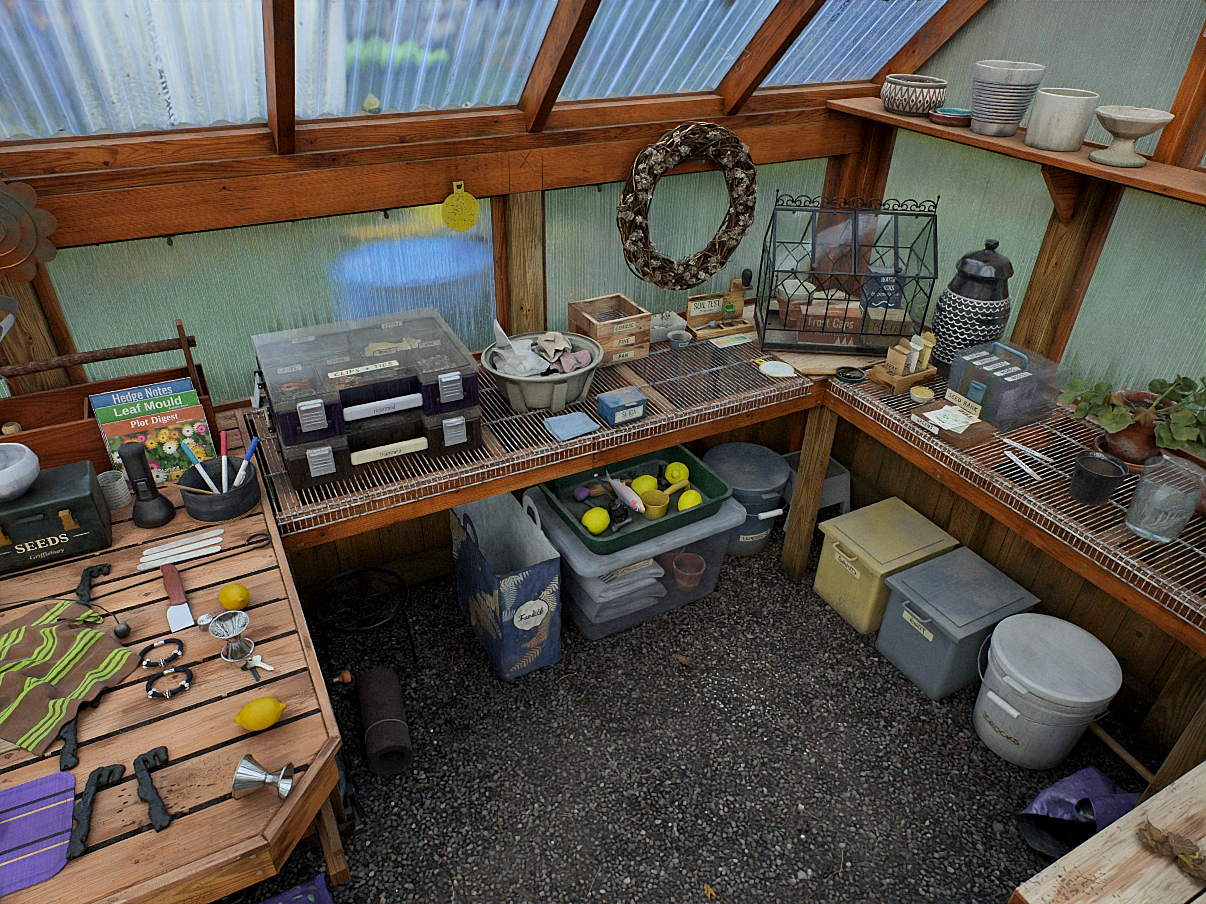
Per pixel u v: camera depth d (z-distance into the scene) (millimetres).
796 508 2623
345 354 1966
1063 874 1067
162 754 1178
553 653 2373
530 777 2080
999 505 1861
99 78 1540
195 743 1205
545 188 2127
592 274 2410
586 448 1979
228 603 1405
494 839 1937
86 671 1298
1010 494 1813
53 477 1540
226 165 1751
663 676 2366
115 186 1674
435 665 2387
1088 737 2220
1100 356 2111
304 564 2471
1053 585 2432
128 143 1658
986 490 1883
